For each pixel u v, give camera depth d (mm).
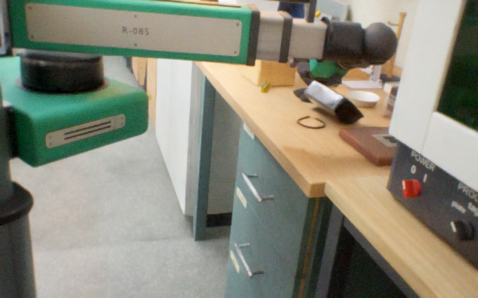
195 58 794
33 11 748
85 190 2200
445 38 557
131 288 1620
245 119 1093
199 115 1777
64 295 1561
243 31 781
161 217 2045
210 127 1716
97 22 760
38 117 689
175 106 2036
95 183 2269
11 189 715
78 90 802
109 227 1942
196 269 1743
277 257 965
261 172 1038
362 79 1461
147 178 2361
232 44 787
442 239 621
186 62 1777
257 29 779
